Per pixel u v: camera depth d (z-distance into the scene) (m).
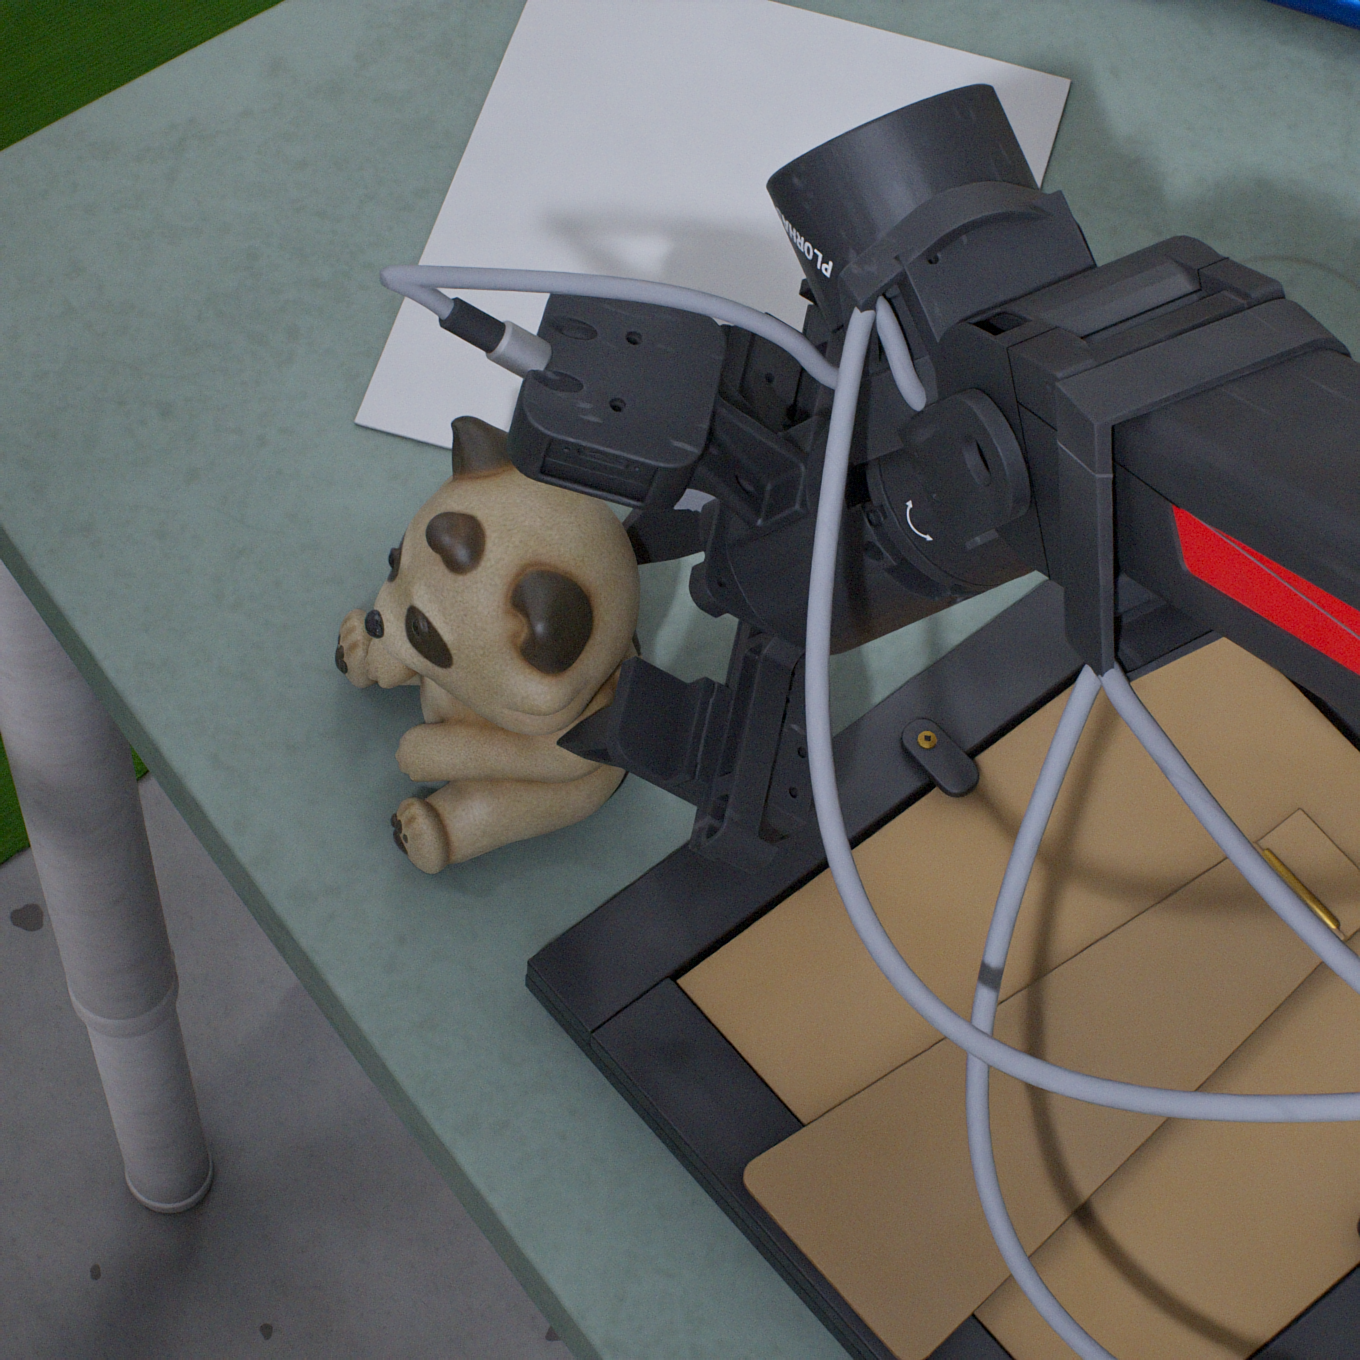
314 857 1.059
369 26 1.205
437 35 1.204
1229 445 0.722
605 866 1.062
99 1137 1.885
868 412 0.876
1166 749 0.760
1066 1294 0.988
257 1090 1.903
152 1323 1.839
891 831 1.053
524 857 1.062
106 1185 1.873
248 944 1.942
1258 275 0.782
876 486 0.886
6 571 1.265
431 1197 1.879
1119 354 0.765
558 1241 1.007
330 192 1.171
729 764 0.933
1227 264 0.792
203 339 1.142
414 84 1.194
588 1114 1.025
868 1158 0.998
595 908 1.056
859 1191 0.993
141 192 1.168
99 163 1.173
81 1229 1.861
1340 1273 0.994
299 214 1.167
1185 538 0.746
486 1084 1.028
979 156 0.858
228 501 1.115
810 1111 1.011
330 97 1.190
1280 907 0.720
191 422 1.127
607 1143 1.022
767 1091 1.009
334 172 1.175
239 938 1.943
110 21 2.228
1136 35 1.219
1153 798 1.062
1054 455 0.781
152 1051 1.677
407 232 1.165
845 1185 0.994
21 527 1.107
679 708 0.942
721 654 1.097
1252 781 1.066
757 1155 1.000
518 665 0.982
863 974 1.031
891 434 0.871
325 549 1.108
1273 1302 0.990
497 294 1.153
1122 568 0.782
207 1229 1.865
